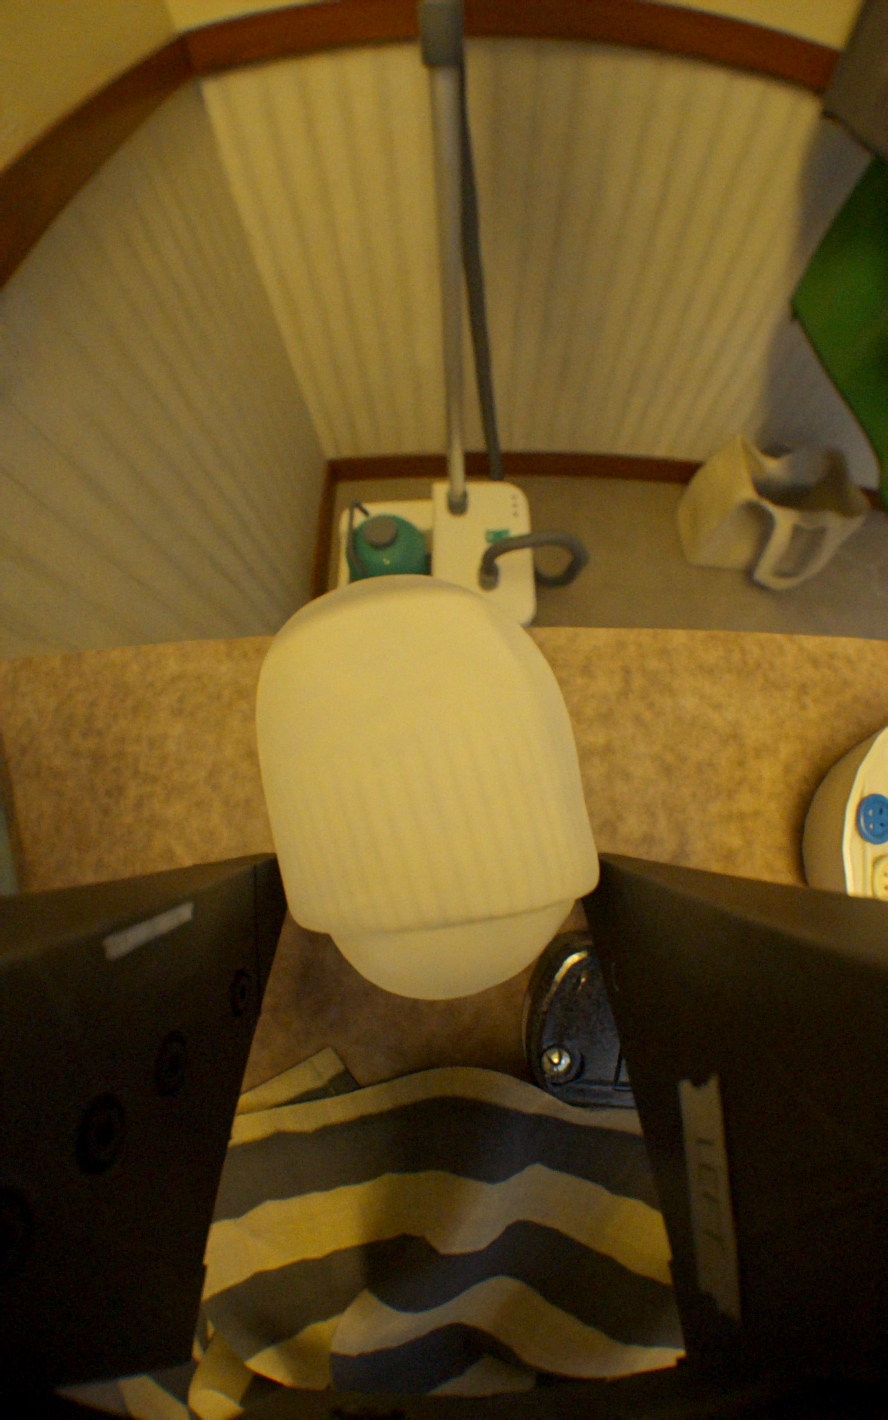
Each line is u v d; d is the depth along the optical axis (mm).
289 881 83
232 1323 73
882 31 168
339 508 1174
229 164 443
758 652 134
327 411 961
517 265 638
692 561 1092
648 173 464
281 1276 88
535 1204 103
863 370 478
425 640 80
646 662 135
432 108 252
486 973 79
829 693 131
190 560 542
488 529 845
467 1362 81
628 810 127
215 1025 63
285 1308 82
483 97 382
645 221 539
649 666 134
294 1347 73
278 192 497
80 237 267
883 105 219
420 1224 97
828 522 845
